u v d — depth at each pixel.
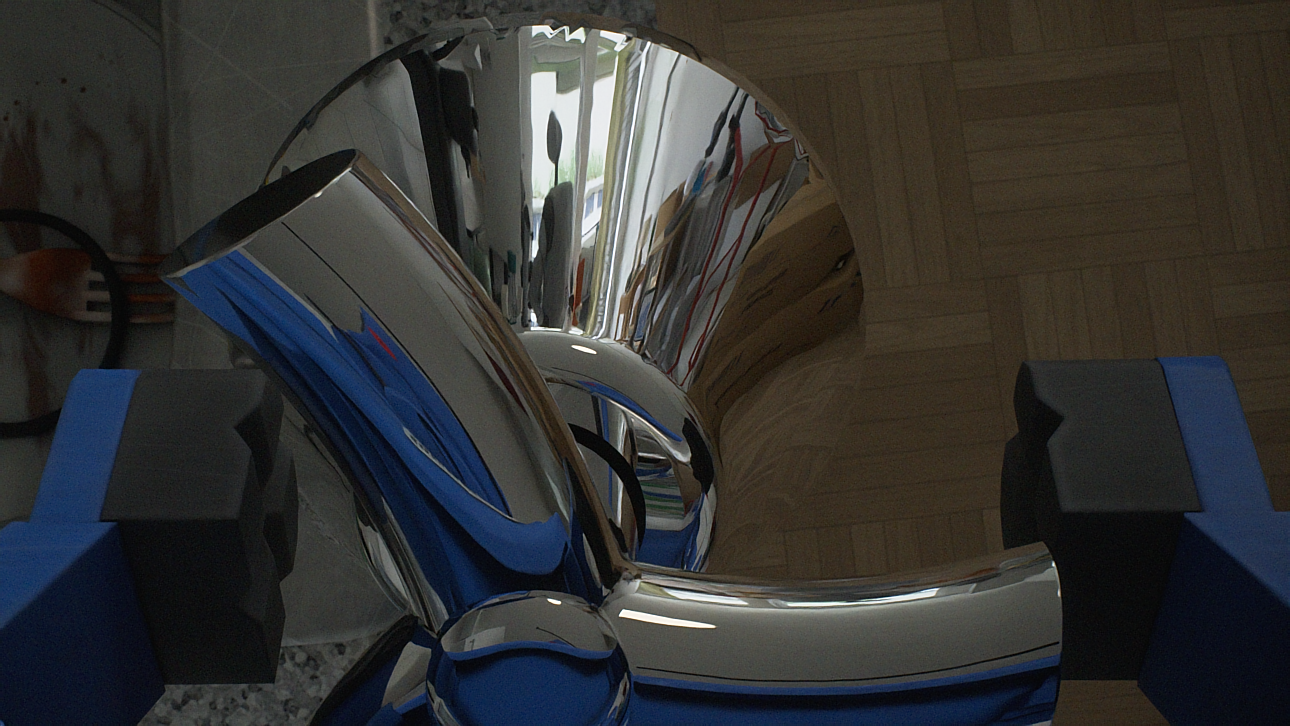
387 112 0.169
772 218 0.166
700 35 1.389
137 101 0.654
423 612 0.125
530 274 0.149
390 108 0.169
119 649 0.135
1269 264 1.325
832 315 0.172
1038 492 0.132
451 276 0.118
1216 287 1.326
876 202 1.359
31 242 0.653
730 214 0.162
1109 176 1.345
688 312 0.151
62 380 0.644
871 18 1.379
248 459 0.134
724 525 0.149
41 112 0.660
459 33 0.172
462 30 0.173
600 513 0.125
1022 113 1.358
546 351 0.143
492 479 0.119
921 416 1.333
